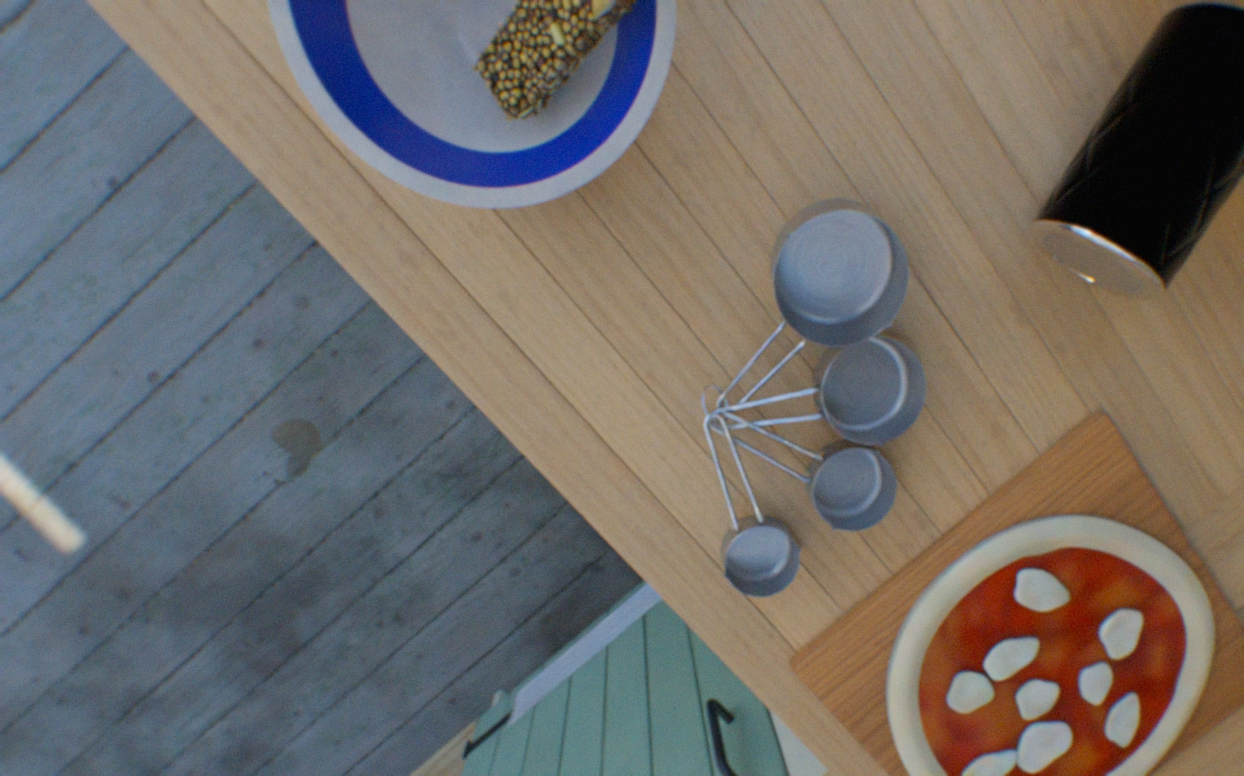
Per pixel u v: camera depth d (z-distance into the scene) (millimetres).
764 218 491
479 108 428
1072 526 554
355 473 1381
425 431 1378
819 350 519
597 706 1120
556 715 1195
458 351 488
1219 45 422
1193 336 554
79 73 1166
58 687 1412
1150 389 560
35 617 1373
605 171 471
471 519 1432
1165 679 606
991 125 495
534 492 1434
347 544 1413
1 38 1141
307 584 1423
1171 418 569
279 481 1367
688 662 1033
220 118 436
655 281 493
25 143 1180
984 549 552
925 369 533
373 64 402
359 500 1395
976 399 544
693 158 476
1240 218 534
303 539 1400
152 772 1480
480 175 406
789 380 522
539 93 404
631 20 403
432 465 1395
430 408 1368
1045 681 591
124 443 1315
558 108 426
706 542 546
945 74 483
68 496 1326
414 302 477
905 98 484
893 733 586
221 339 1292
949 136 493
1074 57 491
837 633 564
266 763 1510
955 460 555
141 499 1343
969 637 572
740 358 514
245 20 426
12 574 1348
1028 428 555
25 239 1214
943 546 557
